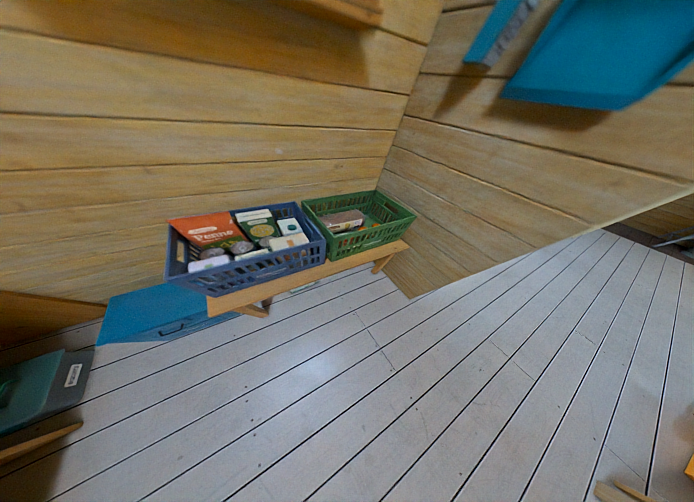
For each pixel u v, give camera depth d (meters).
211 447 0.560
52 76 0.266
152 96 0.323
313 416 0.639
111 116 0.323
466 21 0.367
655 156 0.262
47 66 0.257
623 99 0.250
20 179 0.342
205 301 0.657
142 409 0.603
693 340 1.076
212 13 0.277
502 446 0.638
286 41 0.335
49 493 0.471
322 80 0.412
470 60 0.332
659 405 0.794
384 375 0.757
